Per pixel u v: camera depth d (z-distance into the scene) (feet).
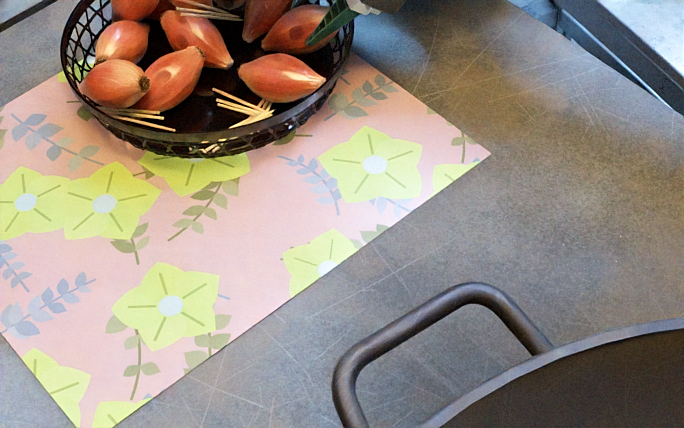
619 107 2.928
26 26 3.239
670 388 2.135
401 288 2.575
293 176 2.800
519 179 2.775
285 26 2.985
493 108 2.938
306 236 2.676
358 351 2.022
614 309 2.513
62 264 2.650
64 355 2.484
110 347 2.494
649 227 2.662
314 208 2.731
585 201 2.722
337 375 2.007
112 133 2.875
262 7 3.054
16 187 2.816
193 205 2.752
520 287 2.564
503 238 2.657
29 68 3.116
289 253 2.646
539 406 2.081
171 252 2.661
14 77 3.095
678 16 3.784
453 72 3.031
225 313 2.543
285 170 2.814
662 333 2.096
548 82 2.996
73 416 2.382
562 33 5.825
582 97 2.956
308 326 2.518
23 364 2.477
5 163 2.872
